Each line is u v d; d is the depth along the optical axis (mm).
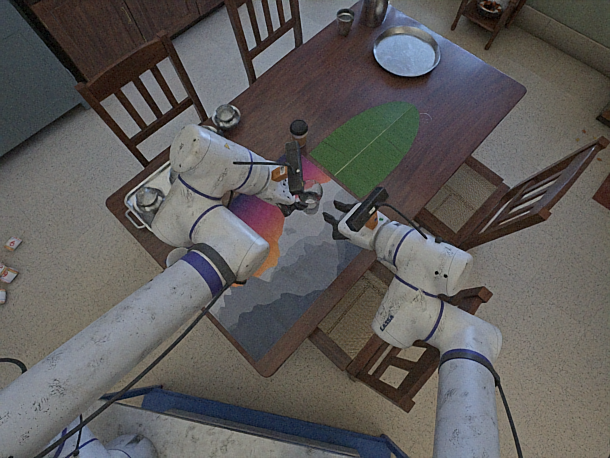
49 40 2191
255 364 1033
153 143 2228
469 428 541
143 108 2333
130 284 1889
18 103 1958
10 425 434
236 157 705
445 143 1317
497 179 1591
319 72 1452
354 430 1625
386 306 767
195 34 2584
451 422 559
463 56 1479
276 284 1121
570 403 1659
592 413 1643
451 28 2566
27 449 445
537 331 1782
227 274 643
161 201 1228
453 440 532
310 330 1068
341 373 1716
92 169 2160
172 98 1520
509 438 1608
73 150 2213
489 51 2499
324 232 1186
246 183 746
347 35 1530
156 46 1327
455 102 1388
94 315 1829
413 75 1411
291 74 1449
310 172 1273
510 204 1374
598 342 1760
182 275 602
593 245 1951
